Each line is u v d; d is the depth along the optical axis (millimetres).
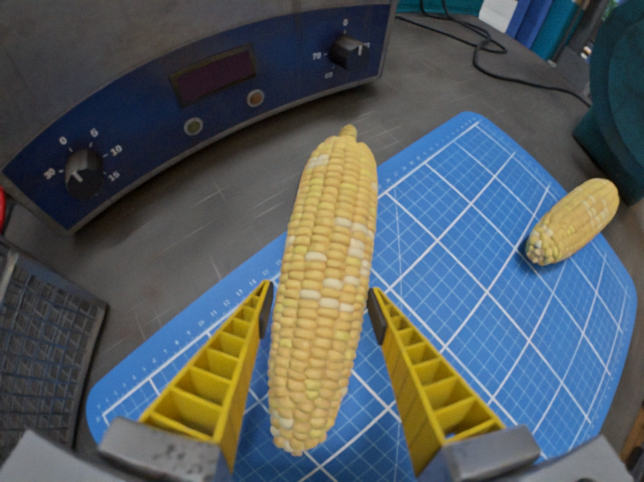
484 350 148
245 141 214
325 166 145
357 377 142
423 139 221
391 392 138
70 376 113
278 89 186
